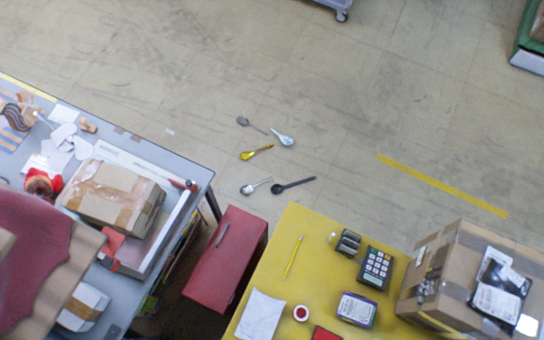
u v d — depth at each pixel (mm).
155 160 1558
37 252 916
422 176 2477
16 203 895
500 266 1097
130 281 1385
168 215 1464
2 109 1424
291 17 2934
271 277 1515
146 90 2675
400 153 2535
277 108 2642
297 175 2465
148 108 2624
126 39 2831
